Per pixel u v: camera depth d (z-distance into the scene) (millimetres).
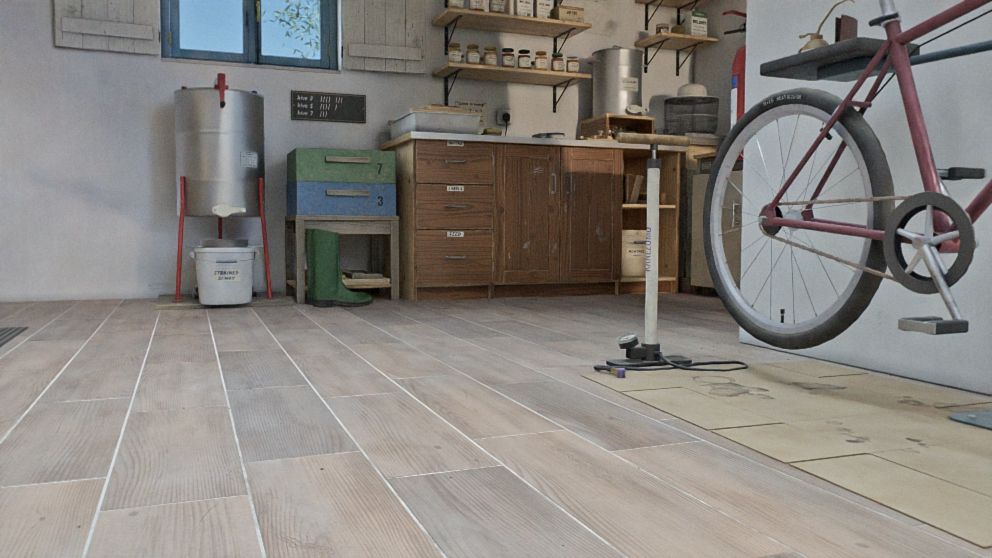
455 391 1829
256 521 1019
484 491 1138
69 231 3975
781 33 2391
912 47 1806
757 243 2514
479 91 4746
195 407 1656
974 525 1000
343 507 1070
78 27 3853
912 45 1805
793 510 1064
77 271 4000
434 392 1817
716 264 2059
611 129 5008
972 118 1813
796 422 1533
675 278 4577
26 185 3891
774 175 2434
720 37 5028
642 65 4800
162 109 4101
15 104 3851
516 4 4525
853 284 1635
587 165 4302
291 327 2966
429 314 3426
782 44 2388
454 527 1001
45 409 1626
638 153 4644
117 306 3709
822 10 2235
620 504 1086
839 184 2191
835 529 996
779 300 2425
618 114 4703
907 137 1979
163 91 4097
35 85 3878
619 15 5068
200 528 992
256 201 3829
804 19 2301
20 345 2487
